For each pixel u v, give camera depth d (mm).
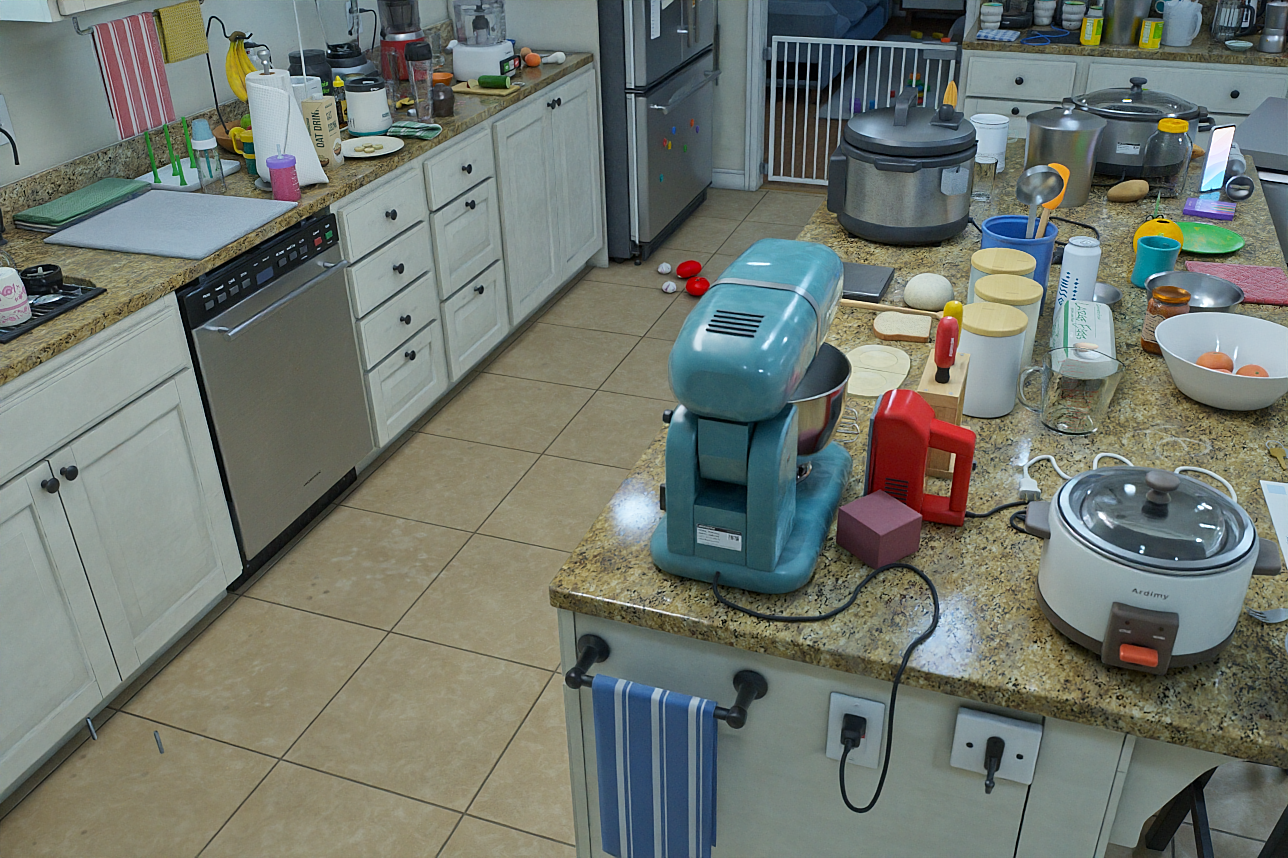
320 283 2935
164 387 2533
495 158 3871
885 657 1379
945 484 1711
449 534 3223
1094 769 1381
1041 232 2208
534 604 2940
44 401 2230
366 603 2959
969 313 1855
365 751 2504
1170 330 1972
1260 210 2732
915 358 2081
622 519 1651
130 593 2537
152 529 2568
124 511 2477
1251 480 1699
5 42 2751
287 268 2876
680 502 1453
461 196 3672
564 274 4533
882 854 1579
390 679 2705
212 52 3421
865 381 1994
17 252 2688
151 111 2865
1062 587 1357
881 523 1520
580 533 3212
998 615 1442
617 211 4855
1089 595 1321
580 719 1661
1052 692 1319
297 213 2906
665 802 1568
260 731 2564
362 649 2801
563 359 4181
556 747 2501
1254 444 1789
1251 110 4272
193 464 2668
